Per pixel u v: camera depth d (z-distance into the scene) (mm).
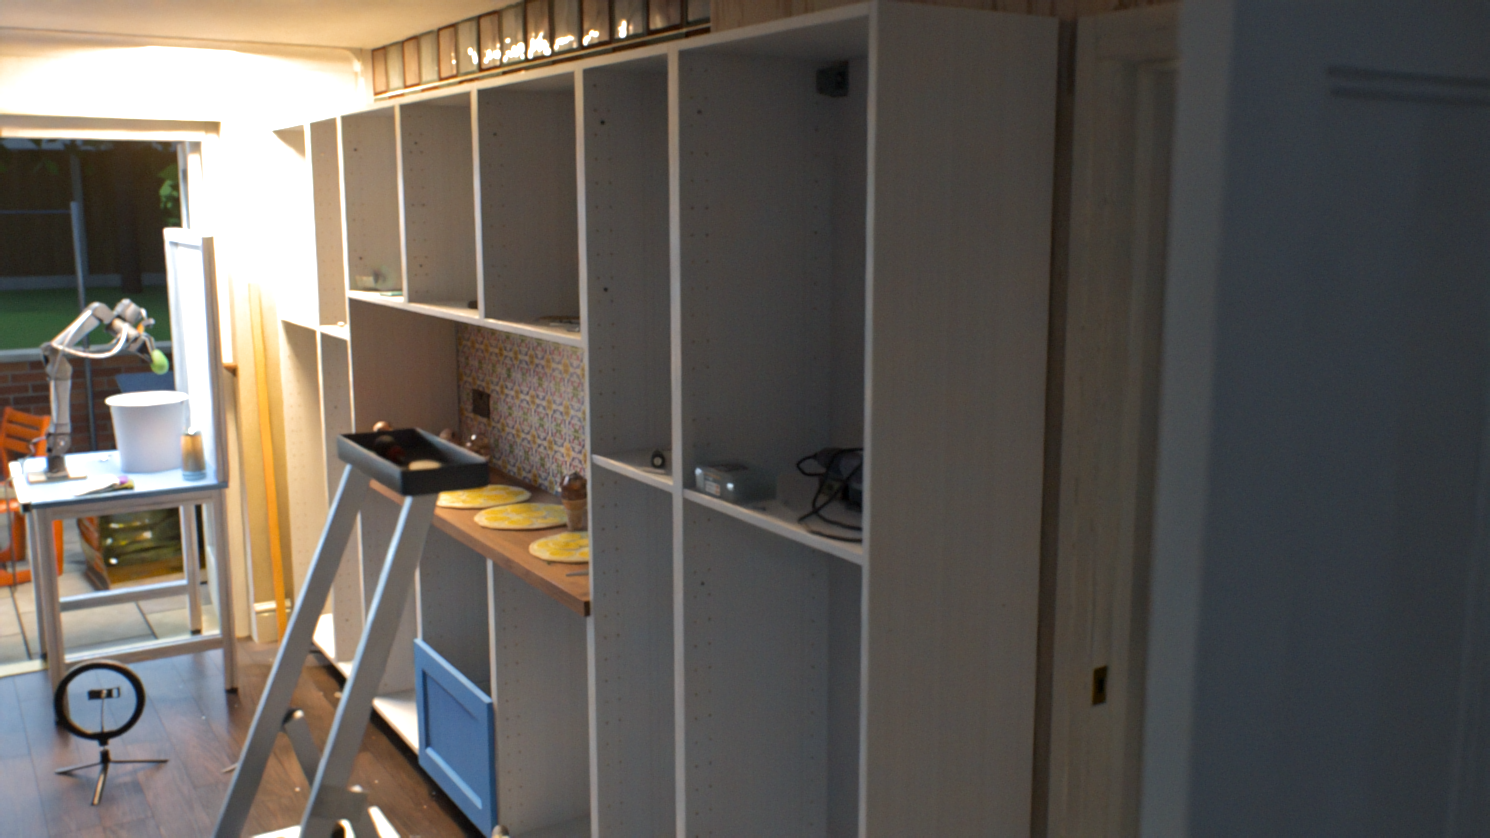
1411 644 1066
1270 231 871
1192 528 881
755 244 2513
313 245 4616
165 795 3989
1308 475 955
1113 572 2143
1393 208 970
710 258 2464
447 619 3989
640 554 2932
